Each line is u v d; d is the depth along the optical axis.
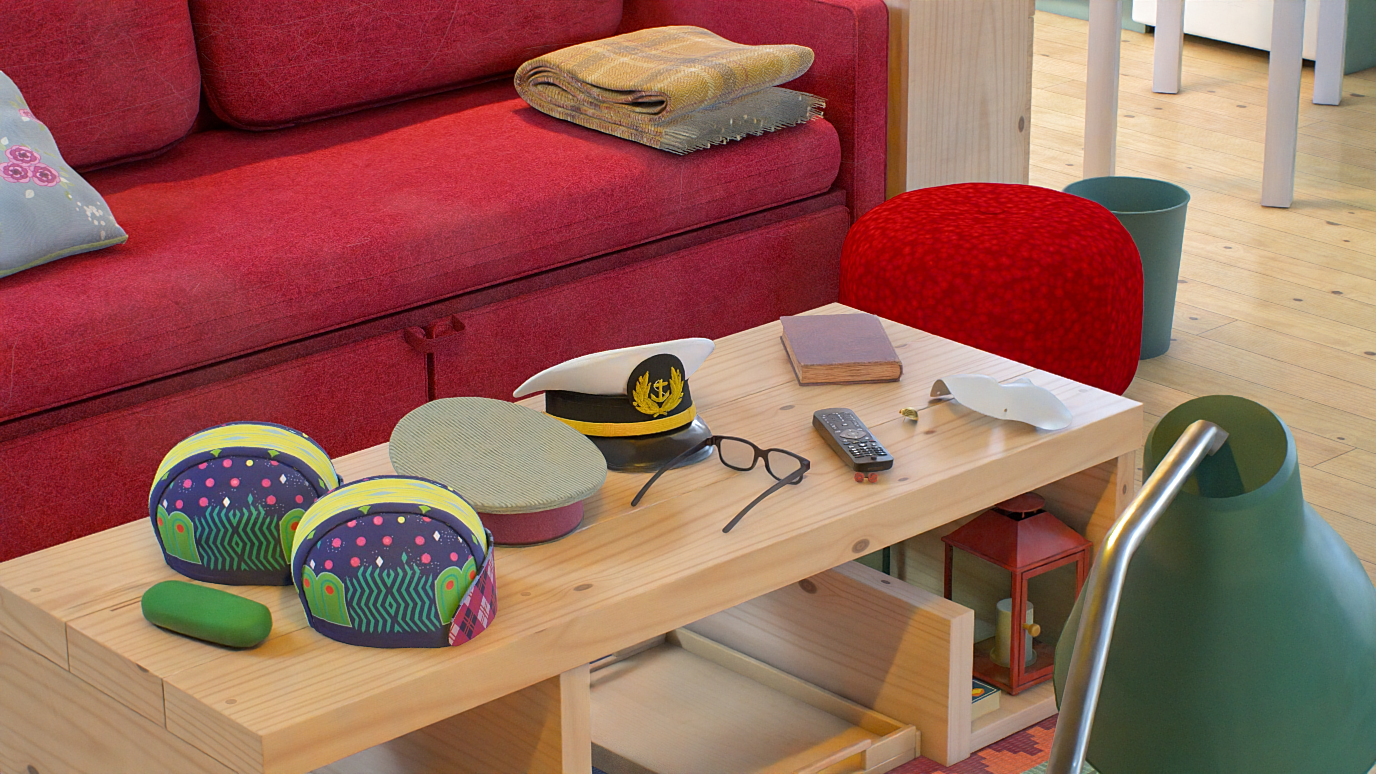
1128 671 1.125
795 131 4.971
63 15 4.563
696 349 3.629
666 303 4.848
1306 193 6.028
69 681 3.241
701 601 3.336
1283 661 1.102
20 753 3.371
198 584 3.200
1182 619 1.100
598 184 4.700
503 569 3.328
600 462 3.448
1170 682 1.113
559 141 4.875
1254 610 1.093
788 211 5.004
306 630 3.183
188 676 3.081
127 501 4.231
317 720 3.000
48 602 3.256
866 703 3.808
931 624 3.681
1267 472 1.065
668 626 3.310
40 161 4.294
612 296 4.762
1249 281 5.510
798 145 4.961
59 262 4.283
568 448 3.474
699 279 4.885
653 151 4.815
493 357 4.624
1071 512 3.884
